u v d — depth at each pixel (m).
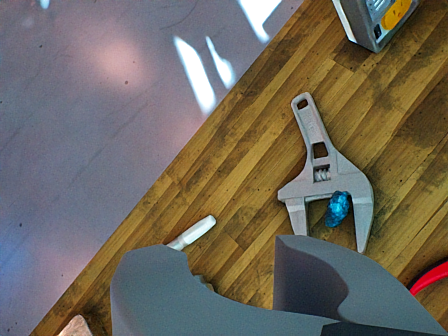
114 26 2.165
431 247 0.444
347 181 0.488
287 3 1.708
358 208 0.476
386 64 0.526
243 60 1.725
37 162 2.127
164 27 1.994
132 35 2.082
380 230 0.472
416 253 0.449
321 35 0.581
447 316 0.420
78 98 2.128
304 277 0.157
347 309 0.114
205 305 0.116
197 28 1.895
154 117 1.856
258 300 0.512
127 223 0.639
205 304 0.116
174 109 1.816
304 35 0.593
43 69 2.337
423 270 0.432
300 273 0.159
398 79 0.513
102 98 2.046
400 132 0.494
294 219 0.507
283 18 1.695
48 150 2.116
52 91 2.242
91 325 0.585
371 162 0.499
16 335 1.849
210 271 0.553
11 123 2.325
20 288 1.922
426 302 0.432
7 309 1.921
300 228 0.500
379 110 0.513
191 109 1.774
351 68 0.546
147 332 0.105
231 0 1.851
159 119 1.839
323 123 0.541
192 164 0.616
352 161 0.510
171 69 1.894
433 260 0.440
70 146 2.050
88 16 2.291
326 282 0.144
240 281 0.530
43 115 2.217
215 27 1.847
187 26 1.927
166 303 0.117
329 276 0.142
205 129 0.624
